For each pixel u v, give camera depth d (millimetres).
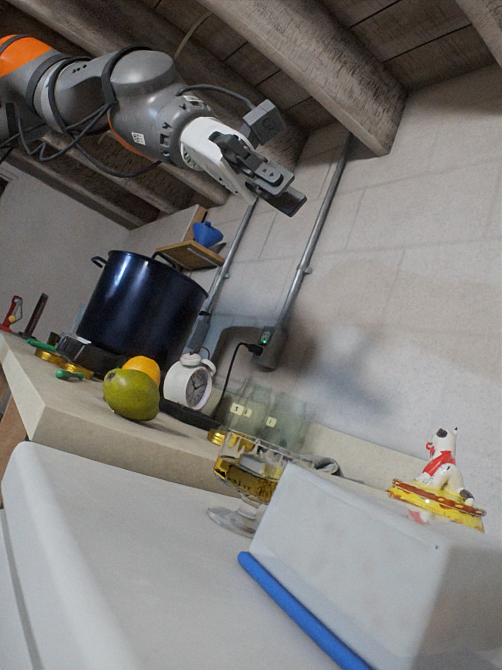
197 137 529
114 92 585
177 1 1174
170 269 1097
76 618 158
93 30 1140
